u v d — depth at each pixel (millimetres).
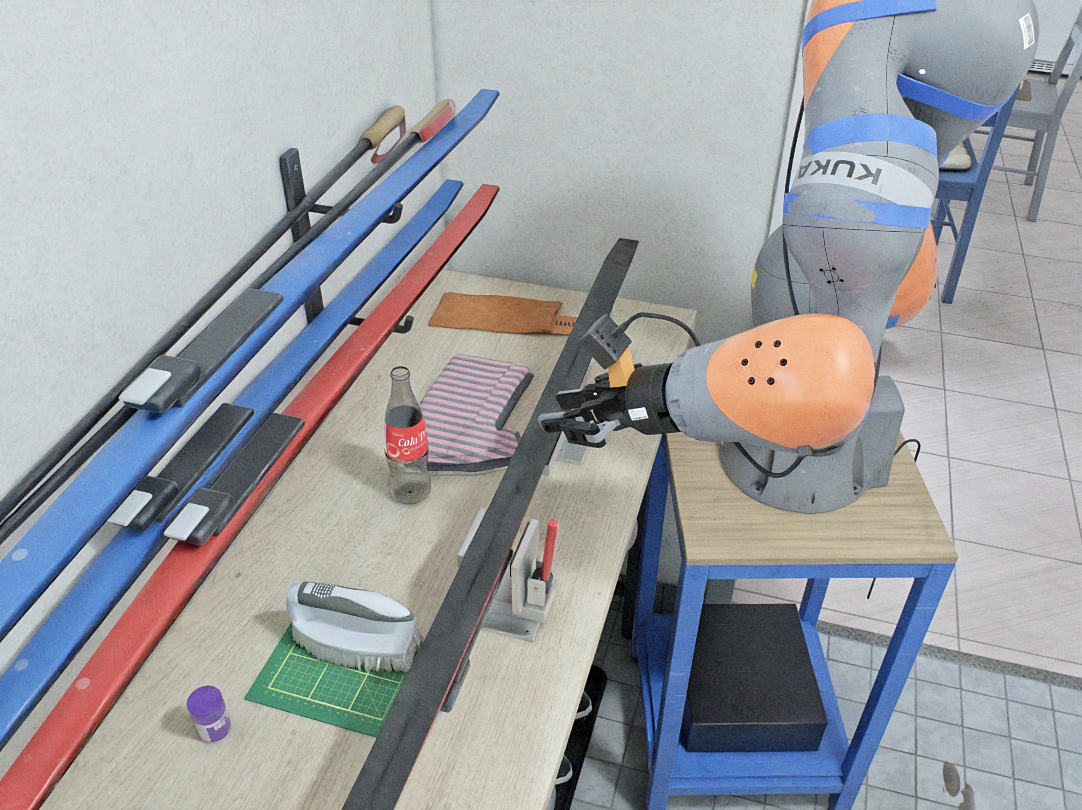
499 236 1778
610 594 1188
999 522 2528
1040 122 3655
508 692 1069
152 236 973
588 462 1373
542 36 1522
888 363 3094
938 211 3625
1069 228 3843
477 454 1367
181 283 1036
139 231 952
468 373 1515
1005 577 2376
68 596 898
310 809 957
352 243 1116
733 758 1821
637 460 1377
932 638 2228
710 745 1813
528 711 1049
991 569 2397
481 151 1680
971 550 2448
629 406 996
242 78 1074
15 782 757
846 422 862
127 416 870
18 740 911
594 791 1924
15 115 772
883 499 1476
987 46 891
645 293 1761
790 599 2320
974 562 2415
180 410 847
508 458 1369
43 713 940
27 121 786
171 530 915
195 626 1137
